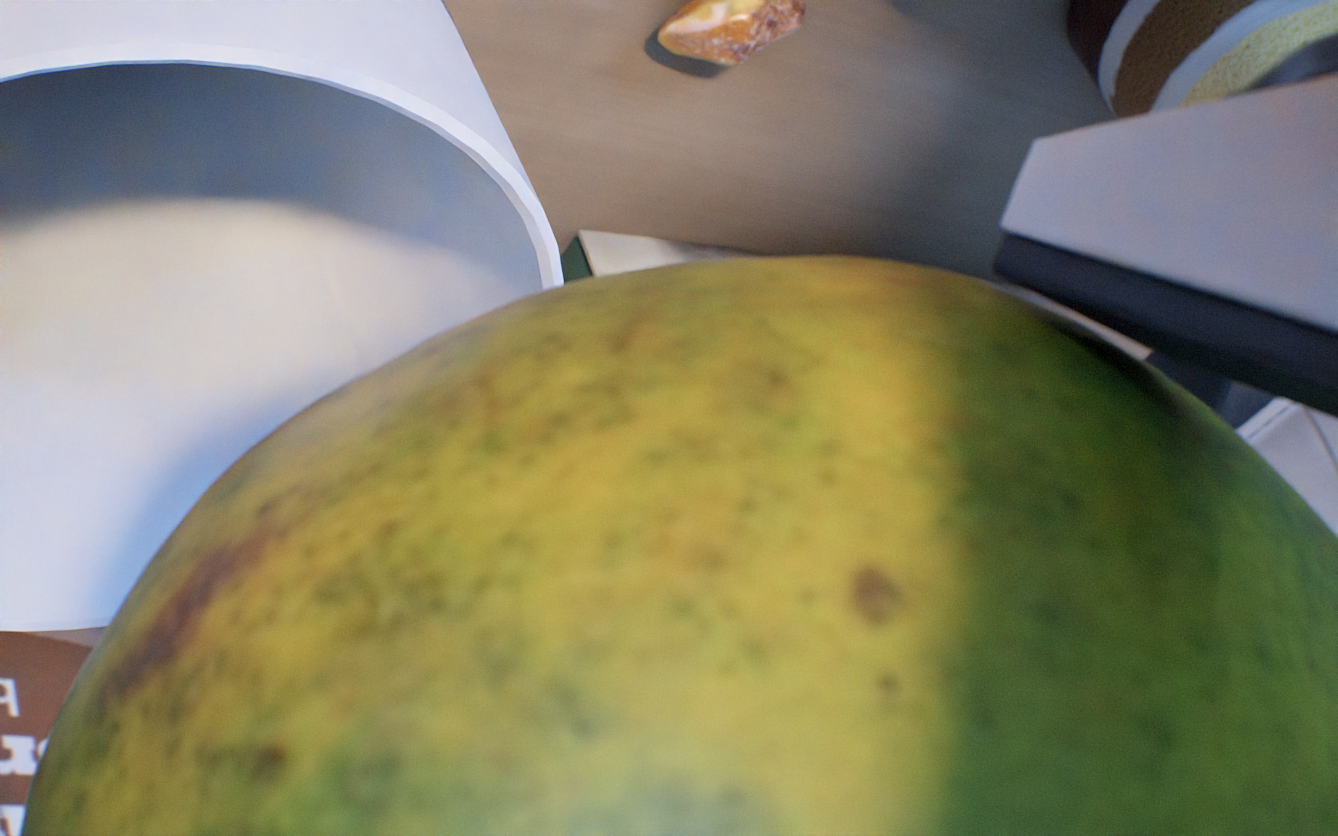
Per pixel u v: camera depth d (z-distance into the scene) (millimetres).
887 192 497
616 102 422
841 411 61
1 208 295
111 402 282
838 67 439
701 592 55
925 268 74
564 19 390
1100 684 54
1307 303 53
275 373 287
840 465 59
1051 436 61
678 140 444
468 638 55
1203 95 397
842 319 66
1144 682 55
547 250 217
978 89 467
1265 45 385
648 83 420
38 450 272
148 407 283
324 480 64
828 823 51
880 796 51
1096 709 54
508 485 59
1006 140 494
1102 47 432
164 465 278
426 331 279
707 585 55
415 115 187
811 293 68
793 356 63
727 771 52
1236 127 58
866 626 55
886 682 54
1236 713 55
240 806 55
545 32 392
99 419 280
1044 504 58
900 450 60
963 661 54
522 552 57
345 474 64
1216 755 54
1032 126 492
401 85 184
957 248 537
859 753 52
